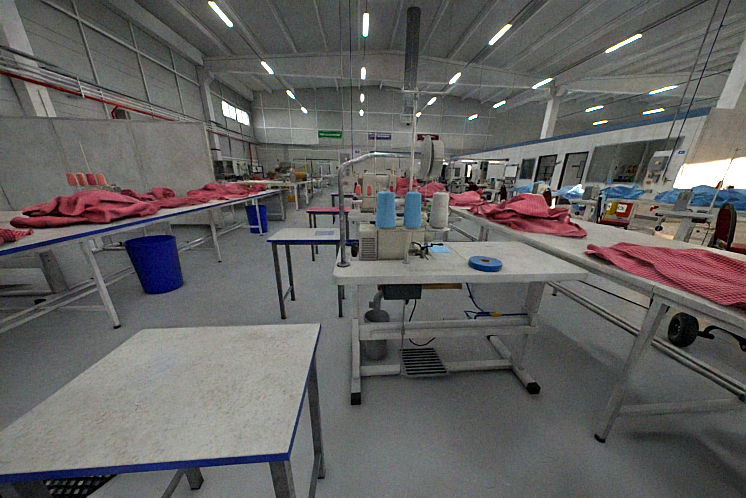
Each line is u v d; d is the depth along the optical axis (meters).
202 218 4.990
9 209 4.632
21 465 0.411
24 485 0.458
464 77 15.243
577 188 6.592
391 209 1.014
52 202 1.810
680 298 0.841
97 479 0.968
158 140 4.478
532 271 1.133
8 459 0.419
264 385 0.573
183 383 0.574
